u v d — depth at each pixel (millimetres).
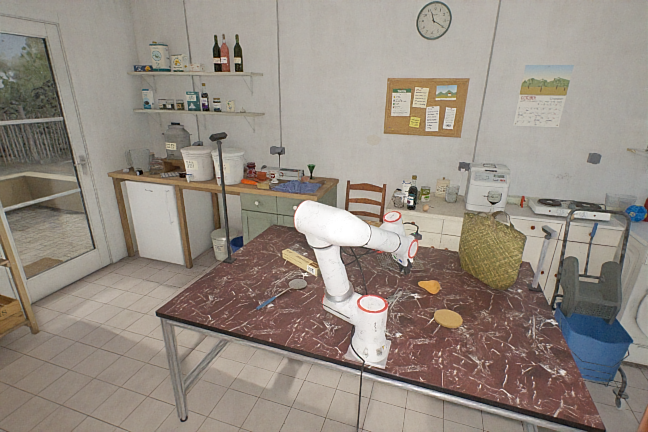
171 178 3099
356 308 1294
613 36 2268
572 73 2400
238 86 3211
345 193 3229
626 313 2177
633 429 1836
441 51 2604
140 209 3297
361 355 1300
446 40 2570
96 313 2695
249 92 3196
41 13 2578
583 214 2363
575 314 2216
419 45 2637
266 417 1867
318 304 1659
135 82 3449
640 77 2294
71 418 1842
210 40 3148
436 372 1269
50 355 2269
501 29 2444
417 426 1831
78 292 2965
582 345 1941
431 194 2896
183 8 3128
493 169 2438
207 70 3255
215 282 1831
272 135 3267
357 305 1281
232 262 2030
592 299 2013
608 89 2367
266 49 3014
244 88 3199
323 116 3053
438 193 2813
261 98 3179
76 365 2191
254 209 2899
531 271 2001
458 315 1575
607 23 2257
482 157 2758
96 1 2975
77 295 2922
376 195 3141
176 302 1655
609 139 2459
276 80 3078
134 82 3438
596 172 2549
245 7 2952
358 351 1307
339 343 1406
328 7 2748
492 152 2723
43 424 1807
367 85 2851
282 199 2782
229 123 3368
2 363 2197
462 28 2514
